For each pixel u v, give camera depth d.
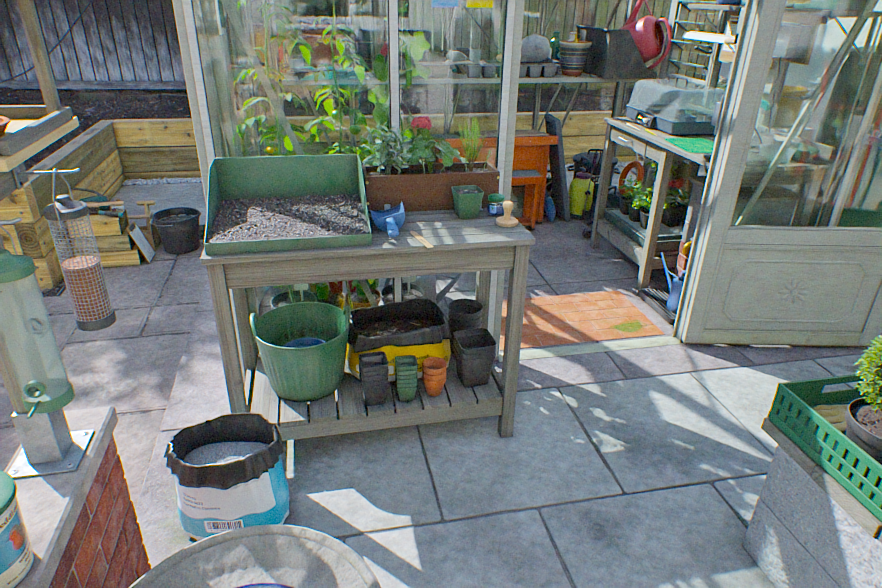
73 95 5.296
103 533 1.275
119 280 3.545
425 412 2.100
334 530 1.828
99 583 1.226
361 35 3.817
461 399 2.119
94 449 1.223
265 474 1.697
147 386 2.628
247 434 1.840
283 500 1.794
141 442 2.310
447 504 1.927
